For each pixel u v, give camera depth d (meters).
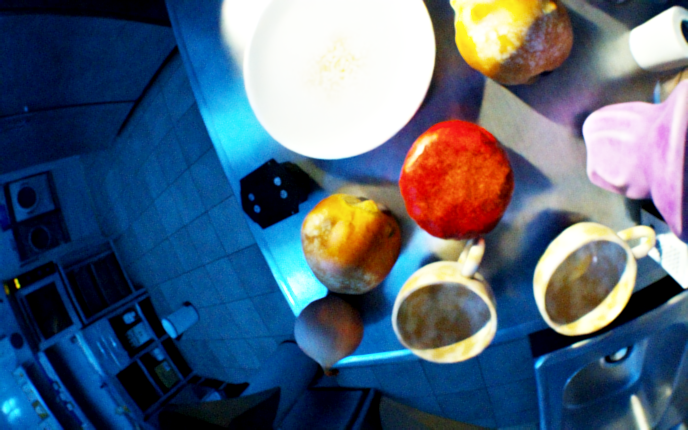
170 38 1.240
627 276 0.156
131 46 1.097
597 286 0.194
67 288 1.722
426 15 0.200
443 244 0.269
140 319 2.302
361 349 0.345
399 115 0.235
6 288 1.112
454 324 0.267
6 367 1.037
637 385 0.290
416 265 0.286
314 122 0.276
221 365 2.189
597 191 0.195
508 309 0.257
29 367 1.231
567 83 0.185
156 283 2.268
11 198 2.650
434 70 0.230
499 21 0.153
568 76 0.182
